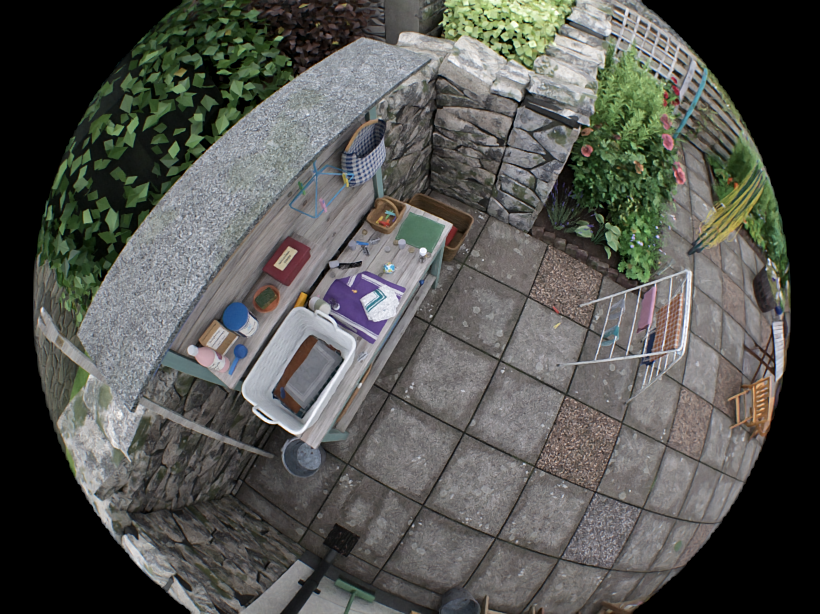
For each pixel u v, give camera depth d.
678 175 1.953
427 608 1.641
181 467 1.279
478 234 2.812
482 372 2.350
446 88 1.940
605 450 2.089
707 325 2.483
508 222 2.863
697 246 2.594
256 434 2.027
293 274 1.222
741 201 1.747
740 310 2.552
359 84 0.926
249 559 1.297
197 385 1.244
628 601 1.331
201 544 1.124
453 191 2.895
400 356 2.394
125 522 0.740
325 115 0.857
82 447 0.717
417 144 2.269
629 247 2.517
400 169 2.230
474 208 2.923
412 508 1.969
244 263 1.126
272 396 1.485
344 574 1.711
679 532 1.668
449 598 1.545
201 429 1.127
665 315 1.709
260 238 1.148
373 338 1.614
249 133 0.807
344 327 1.634
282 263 1.205
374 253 1.802
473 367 2.365
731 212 1.948
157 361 0.585
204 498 1.614
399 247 1.807
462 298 2.575
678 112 3.494
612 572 1.635
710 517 1.618
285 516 1.910
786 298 2.173
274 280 1.247
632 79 1.911
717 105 2.653
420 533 1.894
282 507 1.936
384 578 1.744
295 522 1.897
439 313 2.526
